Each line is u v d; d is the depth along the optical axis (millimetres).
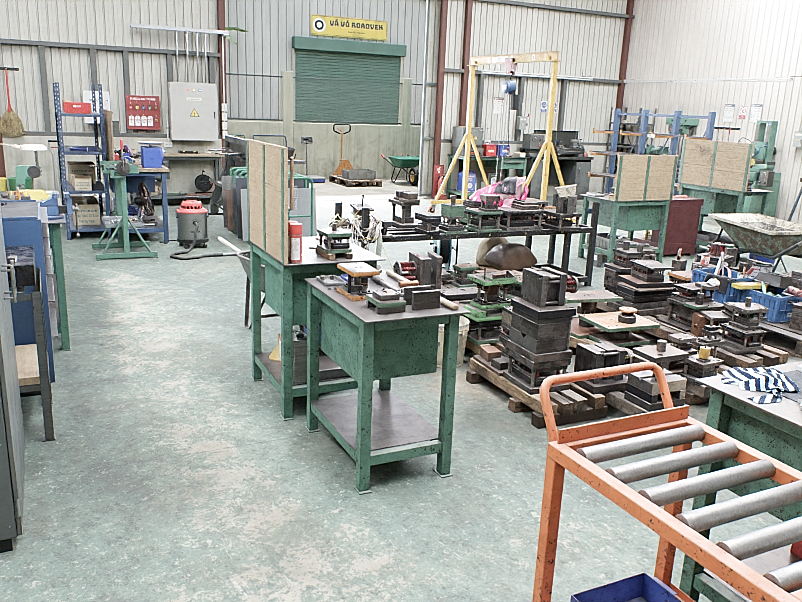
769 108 12189
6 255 3576
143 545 2814
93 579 2604
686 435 2099
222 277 7056
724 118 12986
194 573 2662
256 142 4012
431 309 3242
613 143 12480
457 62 13381
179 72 11368
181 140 11538
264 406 4136
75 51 10681
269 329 5523
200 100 11305
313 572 2697
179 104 11187
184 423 3878
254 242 4221
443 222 6550
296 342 3974
